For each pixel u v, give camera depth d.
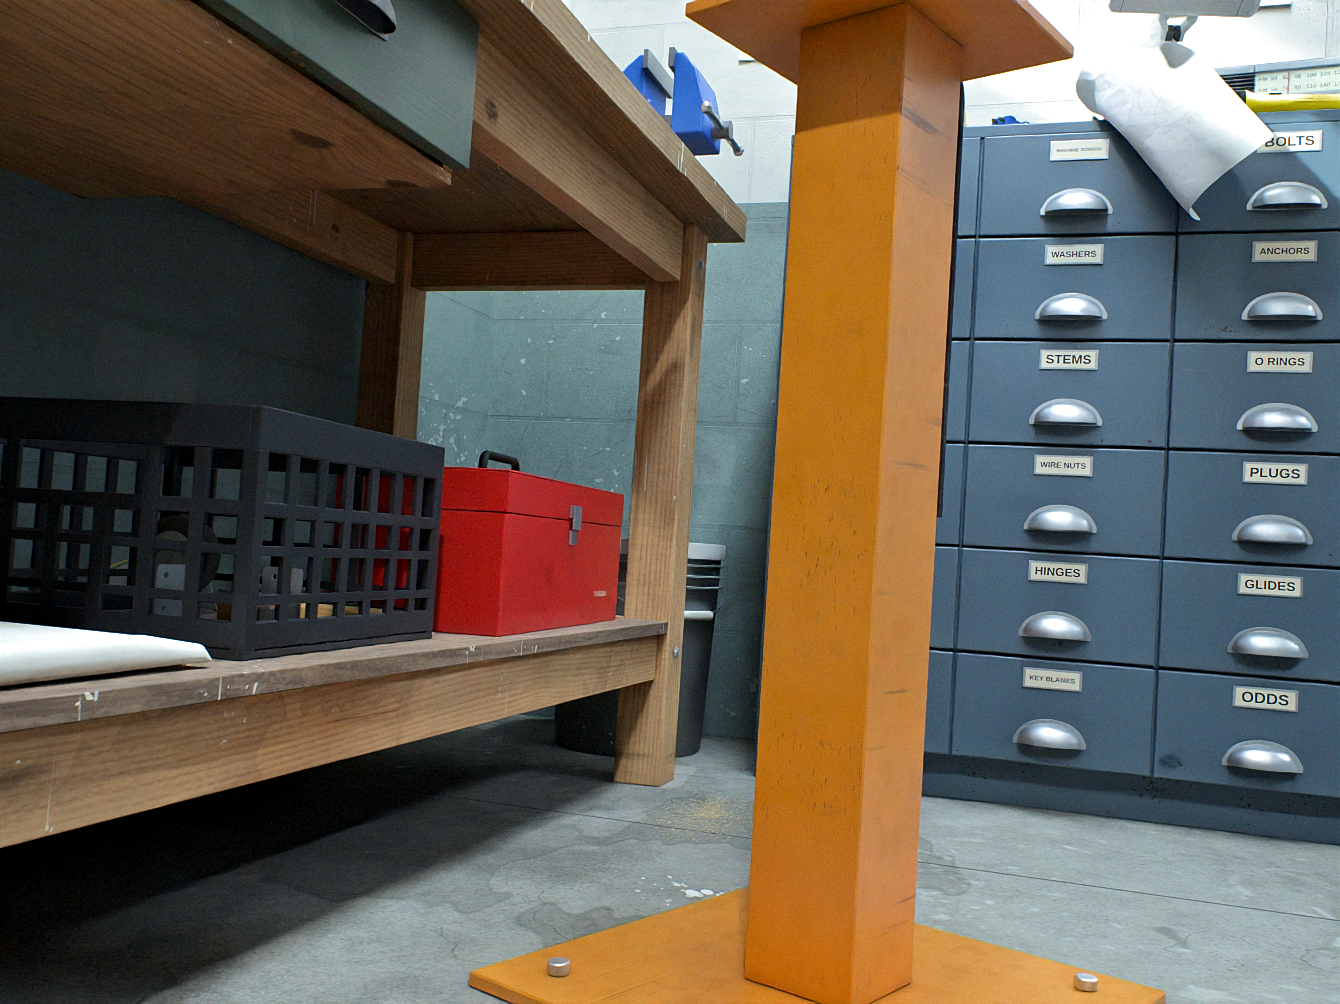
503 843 1.415
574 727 2.075
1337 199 1.718
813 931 0.941
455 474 1.345
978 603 1.837
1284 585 1.708
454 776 1.791
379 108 1.006
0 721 0.668
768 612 0.989
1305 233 1.729
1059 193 1.834
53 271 1.434
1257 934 1.242
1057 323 1.826
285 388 1.870
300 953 1.007
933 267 0.994
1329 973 1.131
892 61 0.953
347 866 1.276
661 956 1.020
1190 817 1.766
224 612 1.219
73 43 0.873
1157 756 1.748
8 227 1.371
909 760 0.981
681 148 1.599
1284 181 1.741
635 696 1.824
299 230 1.742
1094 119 1.860
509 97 1.260
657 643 1.818
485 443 2.527
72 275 1.461
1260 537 1.700
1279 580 1.710
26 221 1.394
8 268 1.373
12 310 1.381
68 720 0.714
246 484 0.943
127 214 1.541
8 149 1.142
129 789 0.786
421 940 1.059
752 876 0.981
